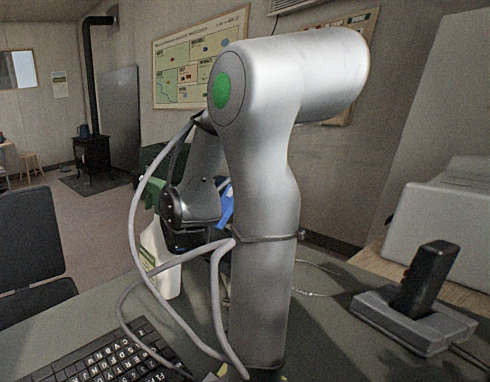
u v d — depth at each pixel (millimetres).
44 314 568
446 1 1063
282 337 213
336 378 383
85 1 3186
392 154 1310
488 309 496
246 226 199
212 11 1974
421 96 876
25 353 485
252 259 201
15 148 4095
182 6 2201
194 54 2198
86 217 2566
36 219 988
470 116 801
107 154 3372
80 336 505
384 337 430
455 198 528
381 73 1274
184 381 399
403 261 620
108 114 3739
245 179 188
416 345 394
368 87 1327
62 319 549
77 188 3401
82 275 1741
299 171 1712
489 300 513
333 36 151
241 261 210
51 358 469
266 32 1681
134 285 270
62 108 4264
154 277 550
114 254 1921
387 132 1306
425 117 880
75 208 2808
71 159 4603
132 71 2989
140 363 428
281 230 185
